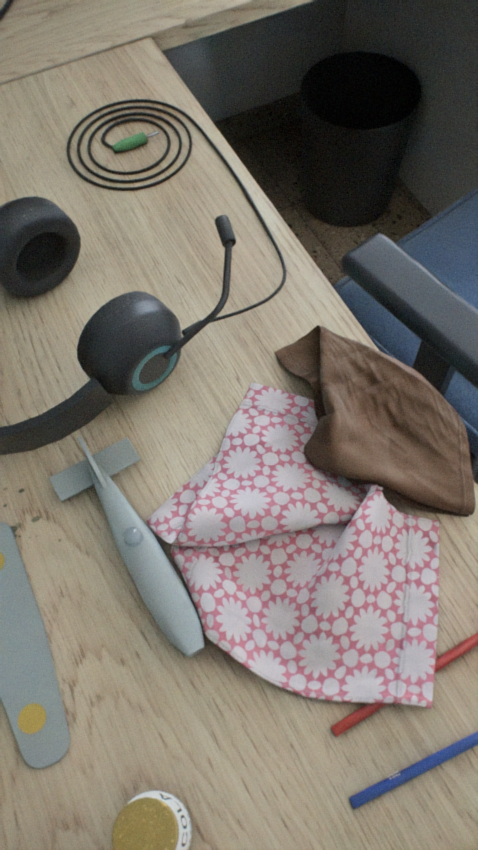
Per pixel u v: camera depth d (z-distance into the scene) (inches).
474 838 16.48
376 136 55.00
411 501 20.22
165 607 18.25
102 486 20.10
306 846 16.46
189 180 26.77
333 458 19.70
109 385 20.66
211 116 66.71
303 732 17.61
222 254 25.01
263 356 22.93
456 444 21.30
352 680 18.04
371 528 19.11
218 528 19.20
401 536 19.73
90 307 24.01
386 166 58.56
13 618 18.94
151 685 18.20
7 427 20.13
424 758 17.12
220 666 18.39
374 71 59.87
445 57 54.45
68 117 28.56
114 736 17.65
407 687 17.67
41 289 23.81
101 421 21.90
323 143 56.88
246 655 17.99
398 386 21.52
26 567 19.74
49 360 23.02
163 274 24.63
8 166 27.30
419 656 18.15
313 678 18.07
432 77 56.80
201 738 17.59
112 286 24.42
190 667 18.39
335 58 58.89
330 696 17.80
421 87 58.58
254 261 24.83
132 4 32.06
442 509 20.07
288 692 18.05
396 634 18.58
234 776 17.17
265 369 22.69
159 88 29.30
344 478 20.68
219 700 18.00
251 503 19.57
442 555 19.68
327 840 16.51
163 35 31.38
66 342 23.34
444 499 19.93
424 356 29.39
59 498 20.10
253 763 17.30
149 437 21.61
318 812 16.78
